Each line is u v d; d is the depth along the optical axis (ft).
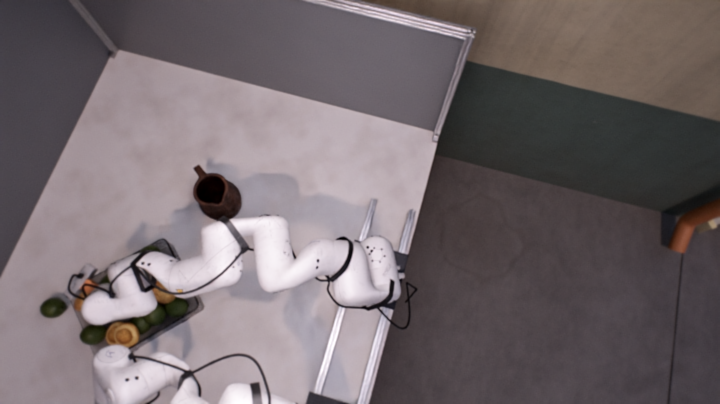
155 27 5.287
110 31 5.664
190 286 3.556
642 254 8.346
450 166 8.813
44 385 4.938
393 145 5.675
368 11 3.954
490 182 8.724
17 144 4.991
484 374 7.801
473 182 8.725
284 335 5.070
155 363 3.380
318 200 5.487
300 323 5.105
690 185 7.411
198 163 5.618
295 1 4.203
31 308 5.156
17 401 4.896
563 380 7.772
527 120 6.963
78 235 5.380
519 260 8.322
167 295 4.870
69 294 4.046
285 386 4.929
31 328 5.098
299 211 5.451
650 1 4.497
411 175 5.569
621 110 6.146
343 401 4.887
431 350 7.908
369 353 5.017
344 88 5.366
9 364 4.997
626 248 8.376
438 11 5.386
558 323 8.023
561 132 7.013
